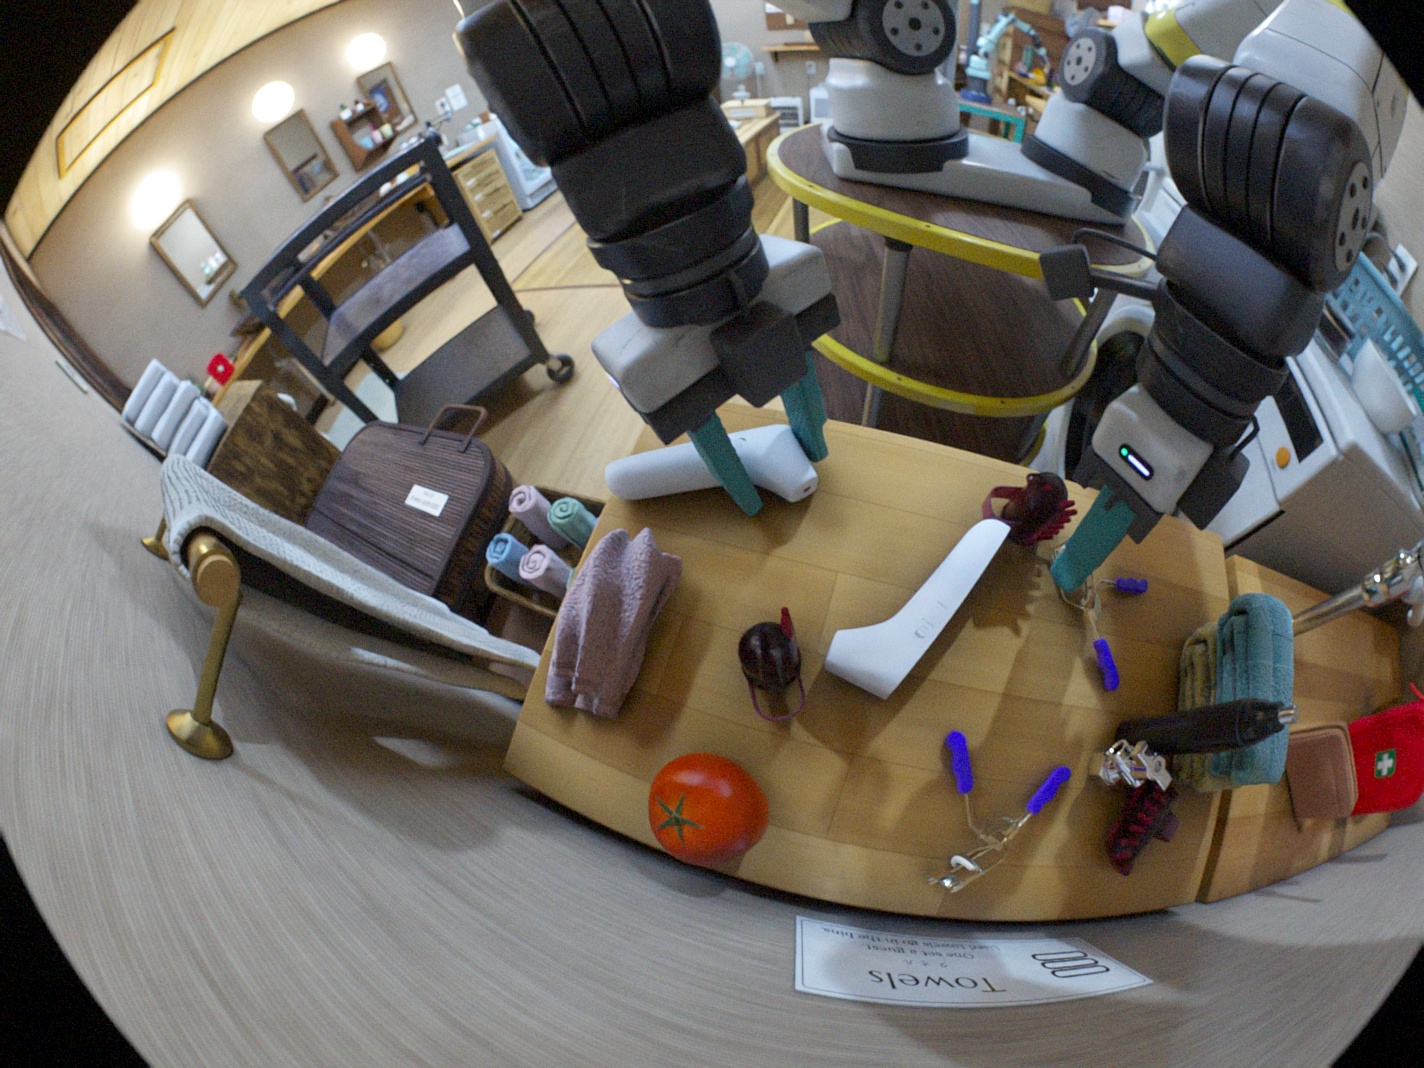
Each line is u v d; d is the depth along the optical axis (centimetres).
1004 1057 5.4
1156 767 15.0
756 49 221.0
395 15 82.8
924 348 55.5
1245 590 23.3
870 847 20.6
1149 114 18.7
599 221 12.0
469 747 28.9
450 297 216.2
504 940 9.2
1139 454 12.5
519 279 206.2
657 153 11.1
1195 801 16.2
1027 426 64.4
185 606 13.0
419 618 27.4
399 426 70.4
